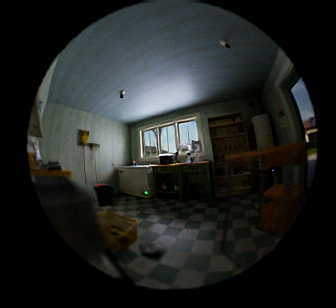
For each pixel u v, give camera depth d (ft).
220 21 1.573
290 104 2.911
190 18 1.687
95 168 7.387
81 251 0.482
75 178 5.544
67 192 1.468
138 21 1.653
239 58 3.391
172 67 4.522
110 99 6.442
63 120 4.955
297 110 2.539
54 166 2.068
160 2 0.913
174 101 8.195
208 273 1.068
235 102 7.894
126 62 3.670
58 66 1.728
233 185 7.343
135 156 11.868
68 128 5.438
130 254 1.958
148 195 7.917
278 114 4.348
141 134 11.930
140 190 8.290
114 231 2.964
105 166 8.625
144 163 11.234
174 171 7.688
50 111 3.671
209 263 1.474
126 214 5.117
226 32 2.061
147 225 4.103
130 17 1.367
